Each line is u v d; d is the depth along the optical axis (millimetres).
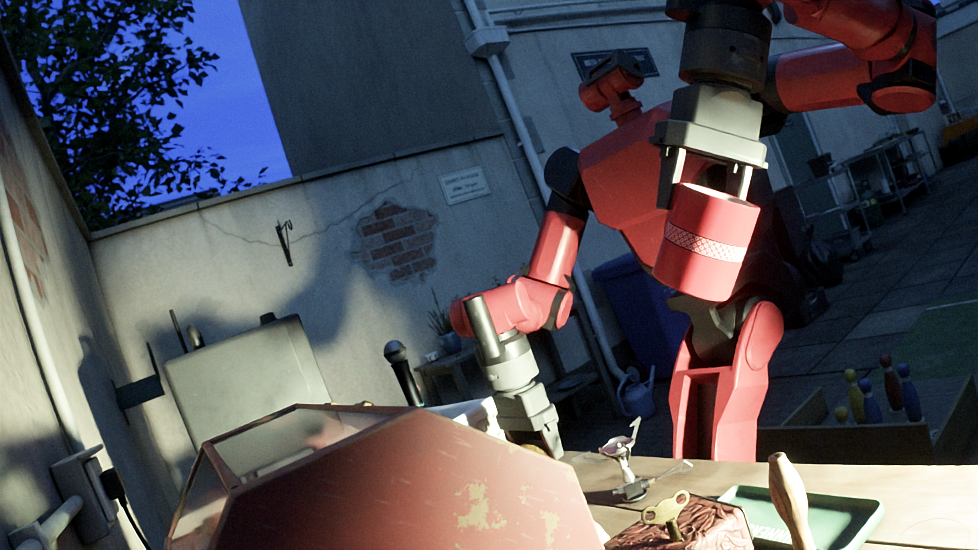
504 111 4114
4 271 705
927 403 1950
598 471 921
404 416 278
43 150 1557
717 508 479
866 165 7335
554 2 4629
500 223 3923
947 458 1514
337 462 256
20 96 1242
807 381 2855
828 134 6841
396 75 4976
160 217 2767
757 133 549
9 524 399
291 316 974
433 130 4775
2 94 1042
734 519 458
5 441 475
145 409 2589
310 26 6158
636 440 3066
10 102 1138
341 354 3195
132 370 2590
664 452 2752
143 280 2696
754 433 979
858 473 588
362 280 3343
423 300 3524
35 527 395
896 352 2656
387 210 3507
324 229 3275
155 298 2714
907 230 5464
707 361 1059
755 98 812
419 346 3454
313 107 6755
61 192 1905
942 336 2563
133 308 2646
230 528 225
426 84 4643
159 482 1906
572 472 322
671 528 452
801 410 2171
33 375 690
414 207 3608
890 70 585
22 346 682
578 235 1197
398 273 3471
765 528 564
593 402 4051
